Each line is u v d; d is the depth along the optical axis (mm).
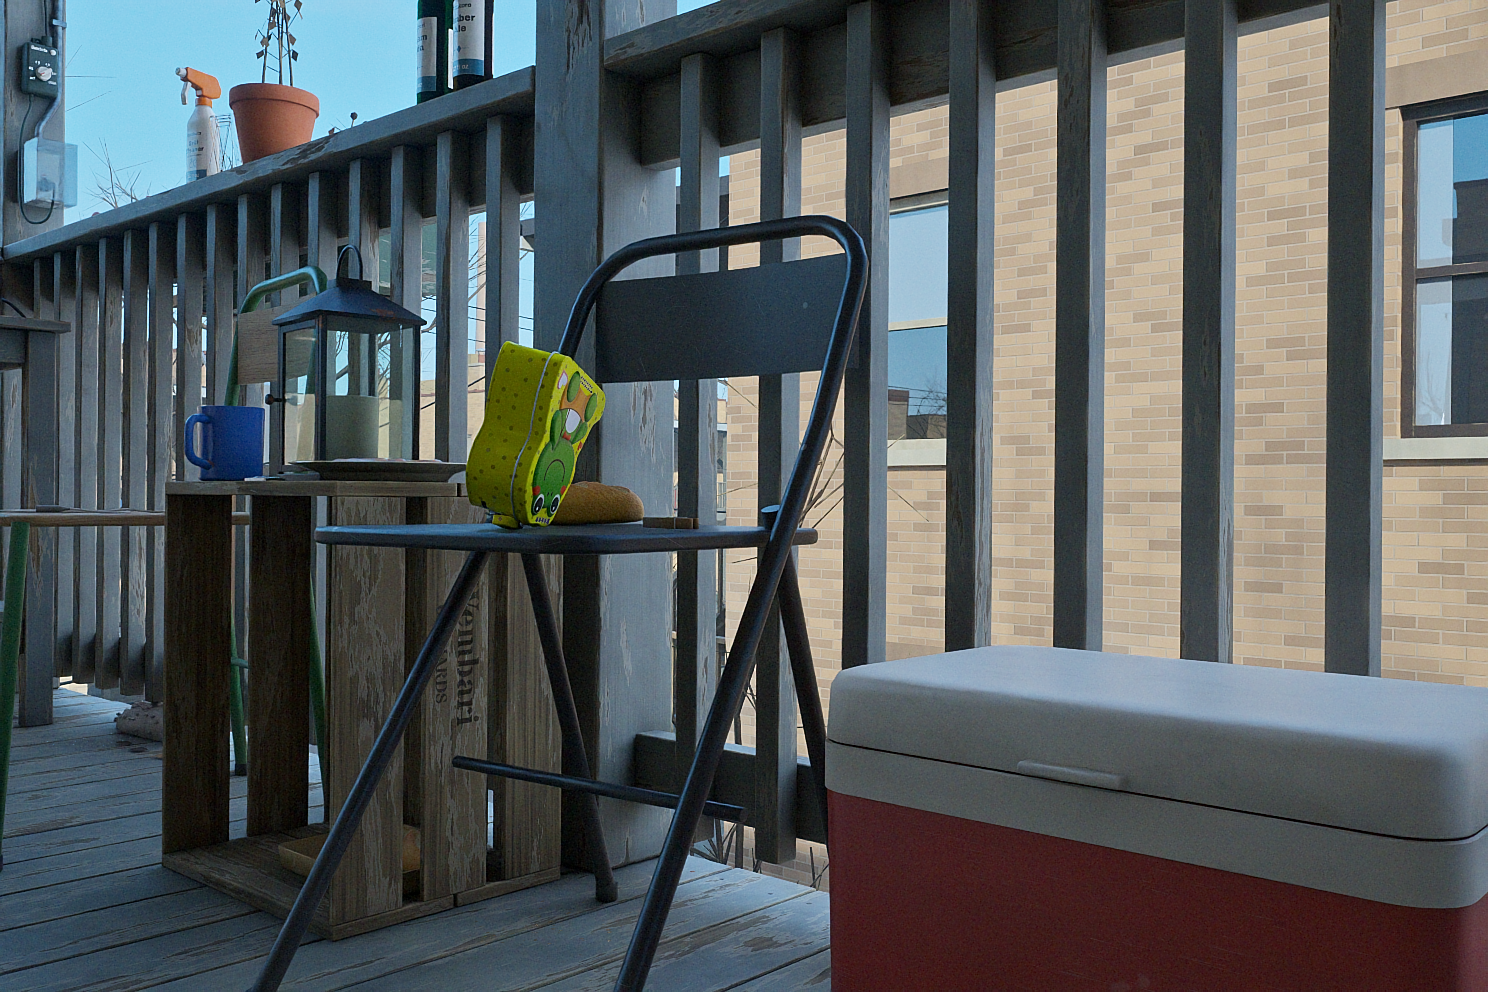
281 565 1798
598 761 1661
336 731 1406
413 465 1498
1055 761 817
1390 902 684
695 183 1588
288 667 1807
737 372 1444
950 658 1024
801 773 1517
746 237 1427
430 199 2028
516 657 1587
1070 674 936
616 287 1532
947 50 1388
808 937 1433
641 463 1713
